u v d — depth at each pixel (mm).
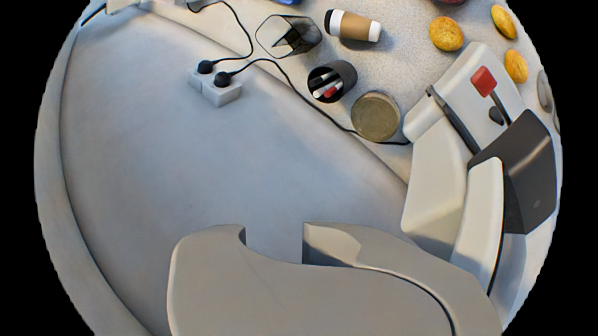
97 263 128
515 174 70
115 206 194
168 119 317
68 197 133
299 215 324
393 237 59
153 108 313
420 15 215
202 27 503
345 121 477
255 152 358
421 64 282
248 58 507
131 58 354
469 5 124
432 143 229
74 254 76
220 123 362
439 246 159
